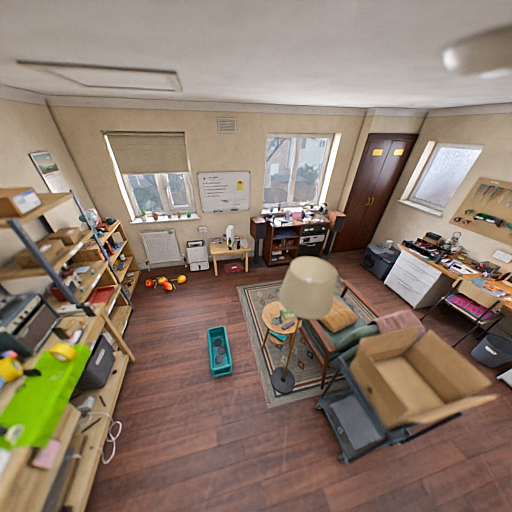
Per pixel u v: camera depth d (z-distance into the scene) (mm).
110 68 1031
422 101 2028
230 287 3074
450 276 2250
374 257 3310
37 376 1119
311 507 1289
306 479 1392
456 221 2565
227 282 3173
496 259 2295
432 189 3008
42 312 1305
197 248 3136
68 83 1433
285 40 696
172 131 2548
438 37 657
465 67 706
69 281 1666
